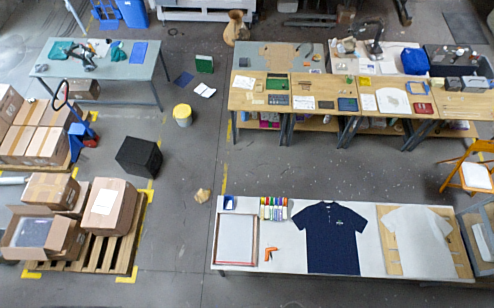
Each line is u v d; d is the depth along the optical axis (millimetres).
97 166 4323
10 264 3674
